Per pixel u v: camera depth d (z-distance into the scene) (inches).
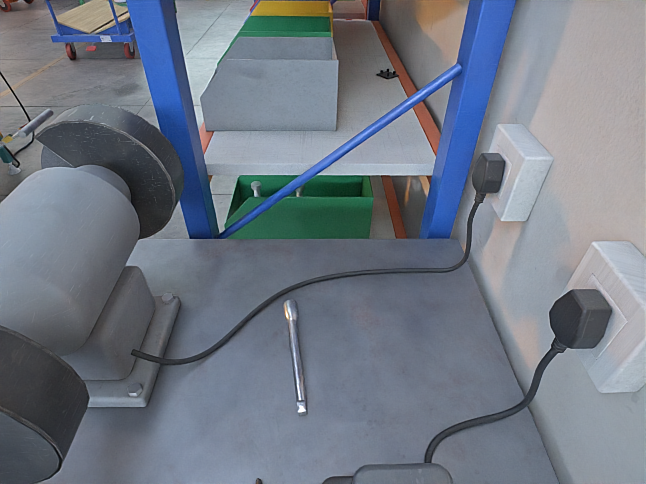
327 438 15.88
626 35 12.49
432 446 15.42
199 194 24.35
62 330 12.67
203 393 17.25
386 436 15.97
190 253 24.04
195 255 23.92
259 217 35.64
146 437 15.78
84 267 13.33
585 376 14.56
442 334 19.80
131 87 137.92
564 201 15.83
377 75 38.39
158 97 20.39
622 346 11.09
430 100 34.30
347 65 40.70
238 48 30.39
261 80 26.44
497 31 18.66
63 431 10.45
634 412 12.24
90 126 16.71
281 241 25.01
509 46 20.21
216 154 26.10
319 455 15.38
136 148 17.43
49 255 12.47
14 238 12.25
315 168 24.20
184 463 15.07
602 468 13.61
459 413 16.73
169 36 18.73
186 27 204.34
